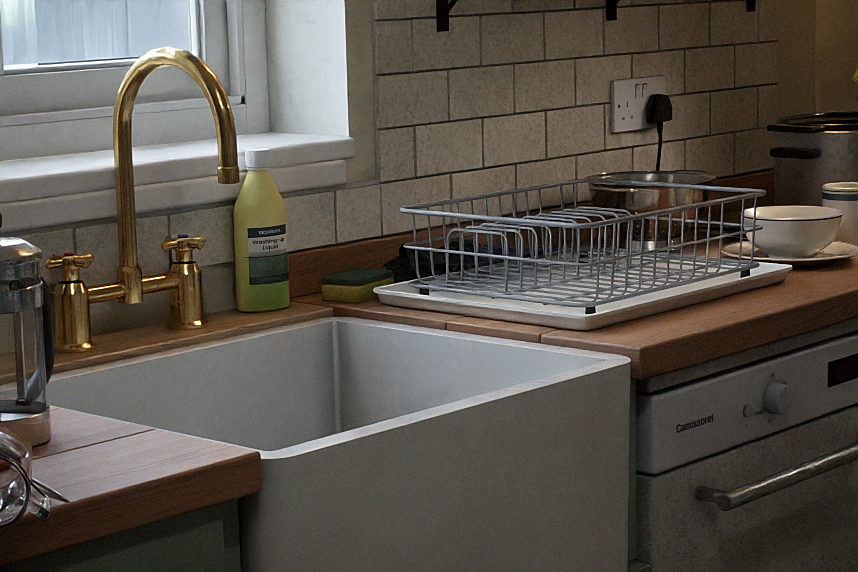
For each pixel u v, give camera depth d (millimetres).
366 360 2554
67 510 1685
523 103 3034
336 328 2583
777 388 2520
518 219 2466
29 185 2353
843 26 3626
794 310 2536
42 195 2370
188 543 1811
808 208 2954
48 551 1675
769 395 2520
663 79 3287
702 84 3389
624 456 2281
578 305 2430
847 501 2721
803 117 3334
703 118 3401
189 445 1878
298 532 1892
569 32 3103
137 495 1742
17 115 2549
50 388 2248
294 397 2540
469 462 2072
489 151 2985
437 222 2911
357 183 2786
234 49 2821
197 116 2770
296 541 1892
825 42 3656
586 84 3148
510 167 3025
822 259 2805
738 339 2444
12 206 2336
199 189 2551
